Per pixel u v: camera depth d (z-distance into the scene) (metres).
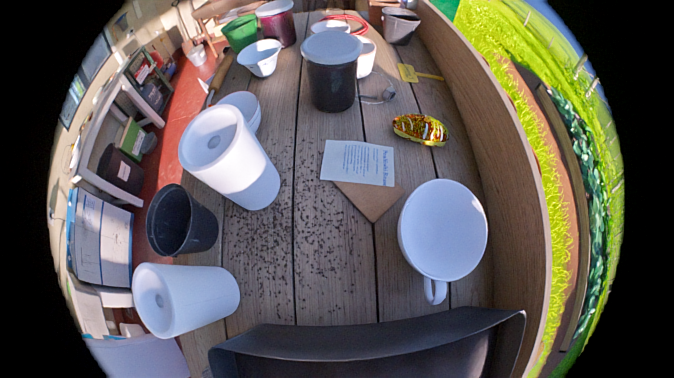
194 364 0.211
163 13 0.913
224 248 0.273
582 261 0.922
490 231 0.276
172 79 1.651
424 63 0.383
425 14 0.343
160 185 1.253
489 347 0.155
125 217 1.036
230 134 0.176
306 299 0.255
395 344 0.153
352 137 0.321
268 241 0.276
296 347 0.158
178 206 0.251
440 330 0.166
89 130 0.451
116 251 0.871
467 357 0.148
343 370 0.156
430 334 0.161
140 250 1.102
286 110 0.339
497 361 0.144
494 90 0.222
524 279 0.181
